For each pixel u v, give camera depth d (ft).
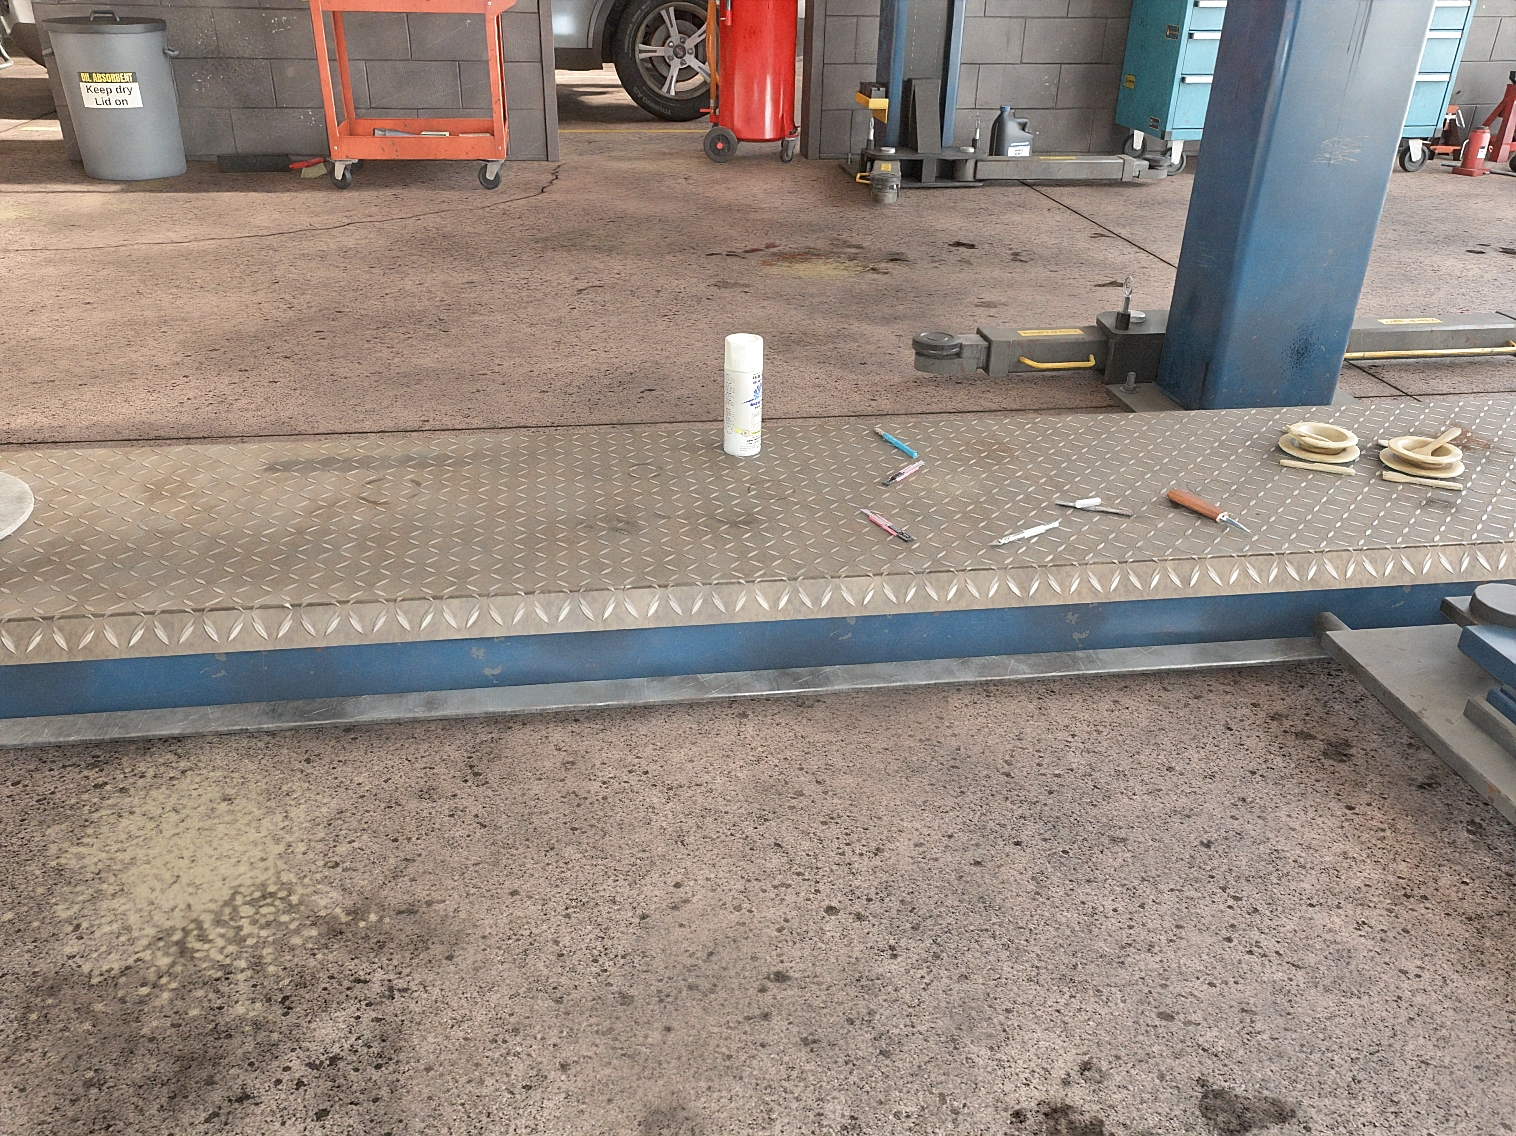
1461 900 4.768
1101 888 4.782
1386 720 5.840
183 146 17.363
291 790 5.228
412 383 9.800
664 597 5.740
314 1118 3.814
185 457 6.963
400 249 13.709
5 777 5.280
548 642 5.682
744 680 5.772
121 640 5.408
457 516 6.346
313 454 7.037
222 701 5.581
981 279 13.016
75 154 17.926
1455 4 17.791
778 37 18.347
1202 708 5.902
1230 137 8.626
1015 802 5.240
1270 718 5.835
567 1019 4.165
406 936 4.491
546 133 18.686
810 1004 4.242
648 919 4.587
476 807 5.144
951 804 5.219
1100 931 4.578
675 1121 3.821
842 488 6.750
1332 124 8.259
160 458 6.943
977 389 9.919
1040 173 17.522
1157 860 4.933
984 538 6.228
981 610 5.944
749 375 6.912
